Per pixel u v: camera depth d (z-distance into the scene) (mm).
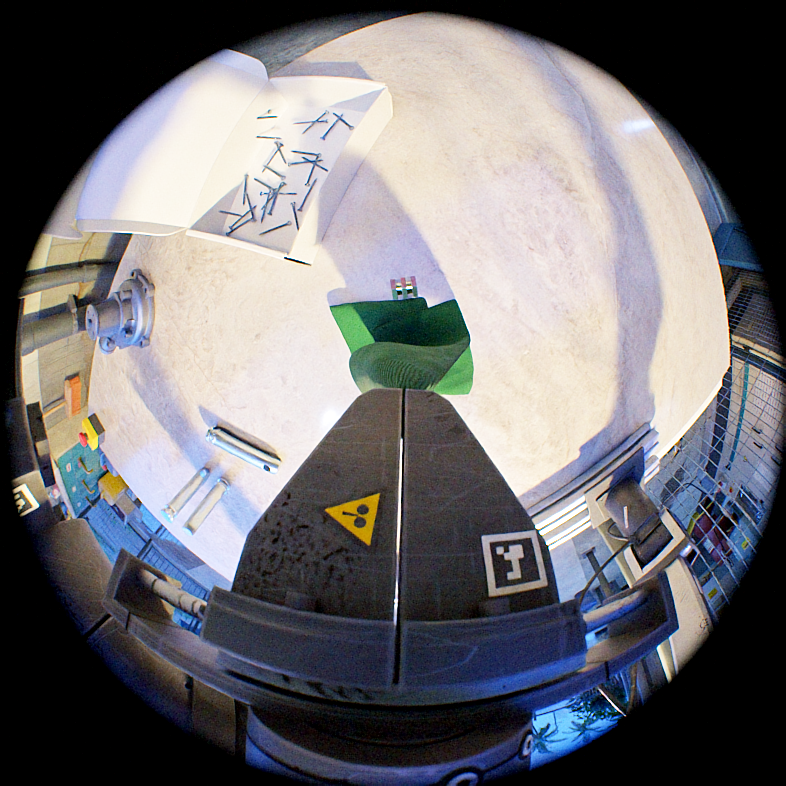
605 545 1662
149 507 487
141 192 102
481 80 127
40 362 321
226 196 194
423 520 53
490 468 64
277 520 51
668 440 315
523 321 263
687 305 213
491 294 254
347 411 81
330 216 220
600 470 323
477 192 208
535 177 190
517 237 225
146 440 375
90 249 340
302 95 132
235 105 100
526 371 286
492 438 324
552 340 269
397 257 245
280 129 170
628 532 236
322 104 152
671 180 124
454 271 248
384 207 222
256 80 85
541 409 305
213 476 388
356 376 189
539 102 130
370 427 75
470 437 73
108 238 396
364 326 268
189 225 171
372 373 143
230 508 420
